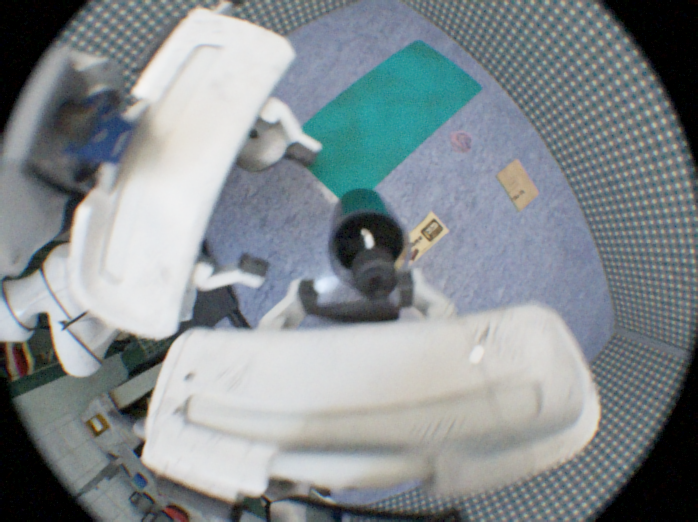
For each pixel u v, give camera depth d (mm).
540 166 517
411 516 54
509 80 469
